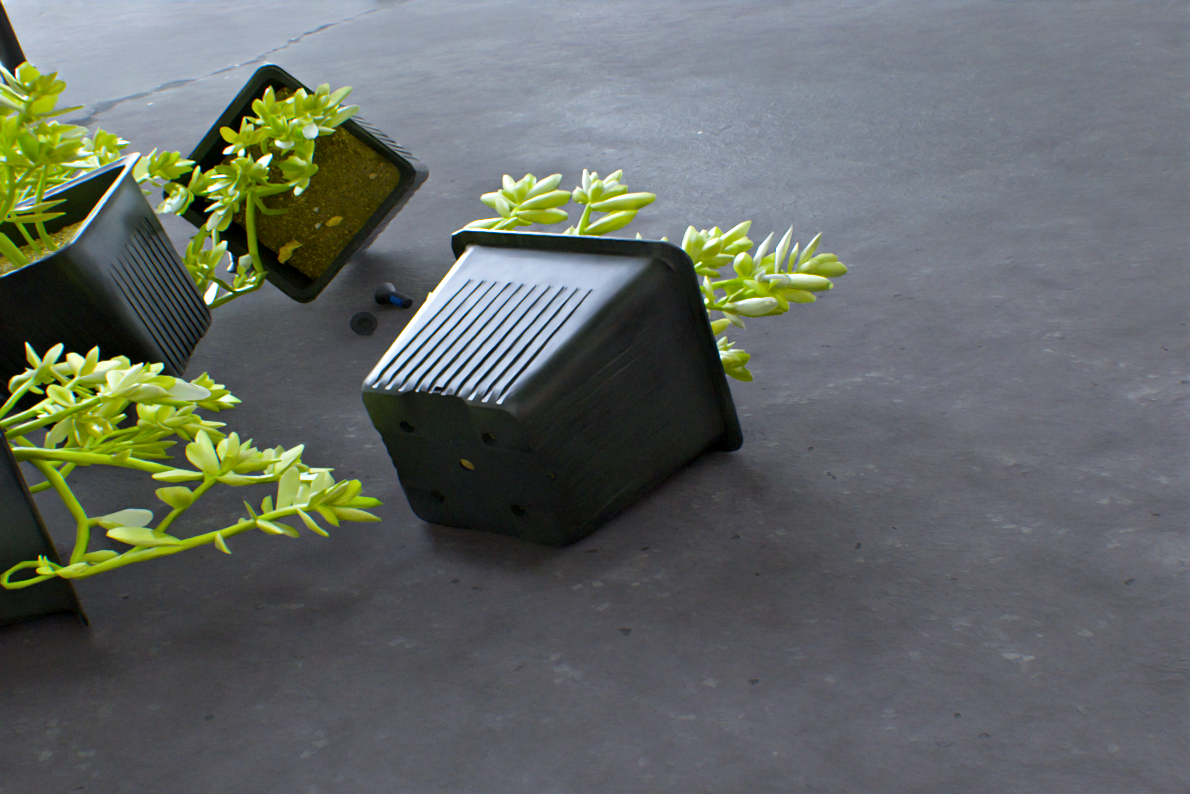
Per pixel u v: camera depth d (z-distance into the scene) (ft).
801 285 1.746
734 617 1.461
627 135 3.220
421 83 4.005
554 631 1.479
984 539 1.533
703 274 1.856
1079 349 1.926
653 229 2.604
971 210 2.480
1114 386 1.816
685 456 1.718
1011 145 2.790
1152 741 1.217
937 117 3.034
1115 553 1.478
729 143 3.056
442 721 1.366
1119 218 2.354
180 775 1.342
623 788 1.247
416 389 1.584
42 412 1.626
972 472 1.665
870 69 3.492
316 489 1.572
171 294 2.103
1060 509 1.568
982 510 1.587
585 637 1.462
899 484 1.661
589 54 4.073
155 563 1.715
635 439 1.647
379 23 4.998
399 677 1.440
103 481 1.939
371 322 2.305
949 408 1.818
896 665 1.355
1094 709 1.263
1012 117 2.963
